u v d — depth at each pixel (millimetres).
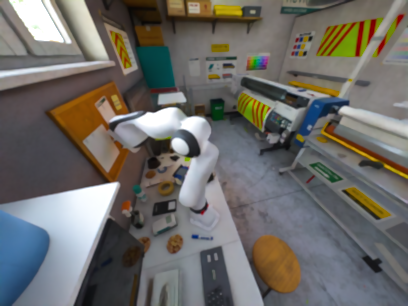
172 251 728
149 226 848
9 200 334
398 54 1915
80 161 571
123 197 856
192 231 819
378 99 2184
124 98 1142
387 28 1294
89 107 669
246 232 1600
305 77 3349
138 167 1182
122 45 1314
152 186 1102
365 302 1140
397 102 1999
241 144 3114
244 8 2736
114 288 395
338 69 2646
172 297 534
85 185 575
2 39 484
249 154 2806
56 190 451
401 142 1099
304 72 3350
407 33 1813
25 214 262
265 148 2740
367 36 2183
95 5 929
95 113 707
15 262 171
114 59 1080
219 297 587
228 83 3951
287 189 2082
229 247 748
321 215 1745
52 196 294
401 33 1860
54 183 449
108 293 369
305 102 1838
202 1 2498
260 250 958
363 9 2175
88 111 657
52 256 206
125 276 455
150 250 744
